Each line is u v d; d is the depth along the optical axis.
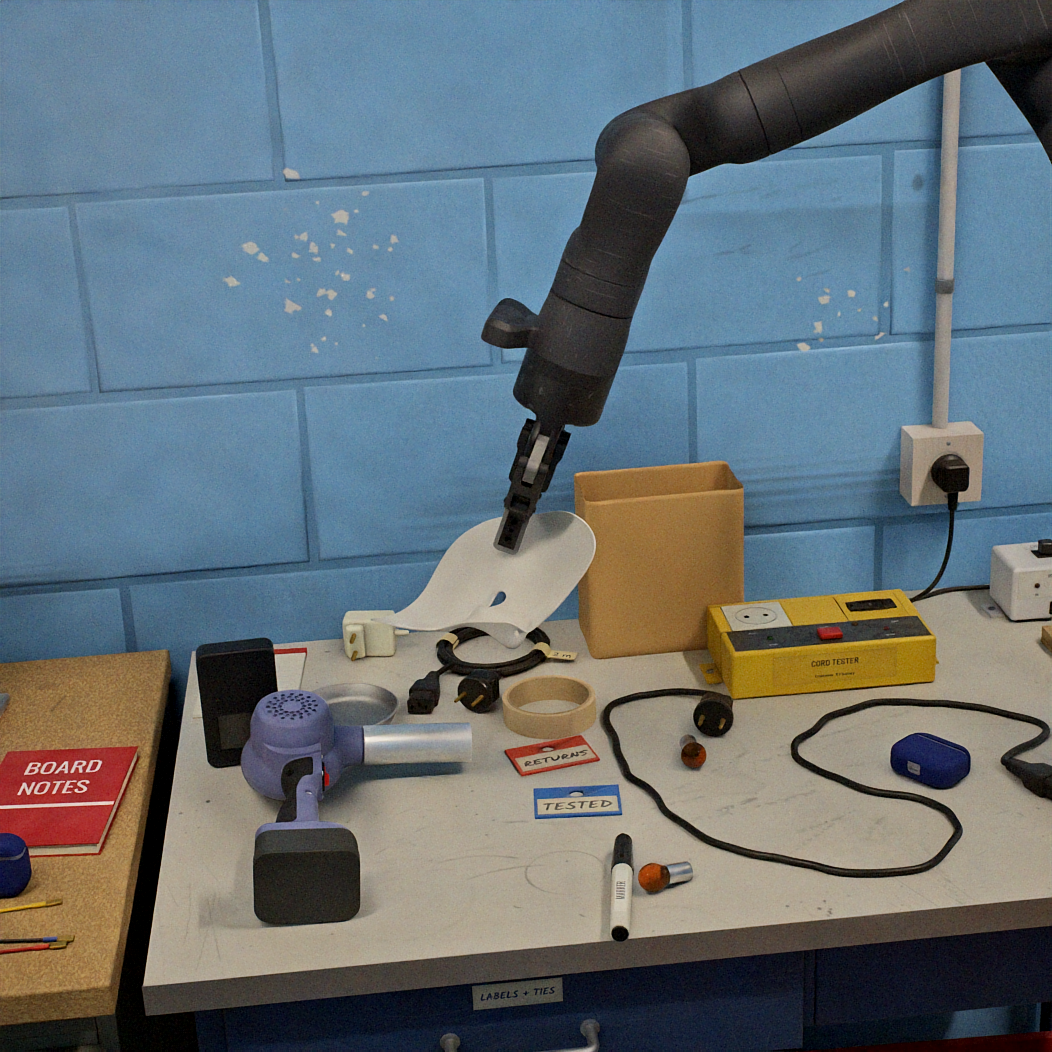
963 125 1.838
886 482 1.963
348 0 1.737
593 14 1.764
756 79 1.411
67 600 1.916
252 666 1.672
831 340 1.904
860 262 1.877
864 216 1.861
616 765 1.673
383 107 1.774
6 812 1.598
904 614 1.829
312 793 1.538
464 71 1.770
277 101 1.764
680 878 1.477
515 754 1.695
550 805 1.605
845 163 1.840
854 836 1.540
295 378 1.859
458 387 1.880
